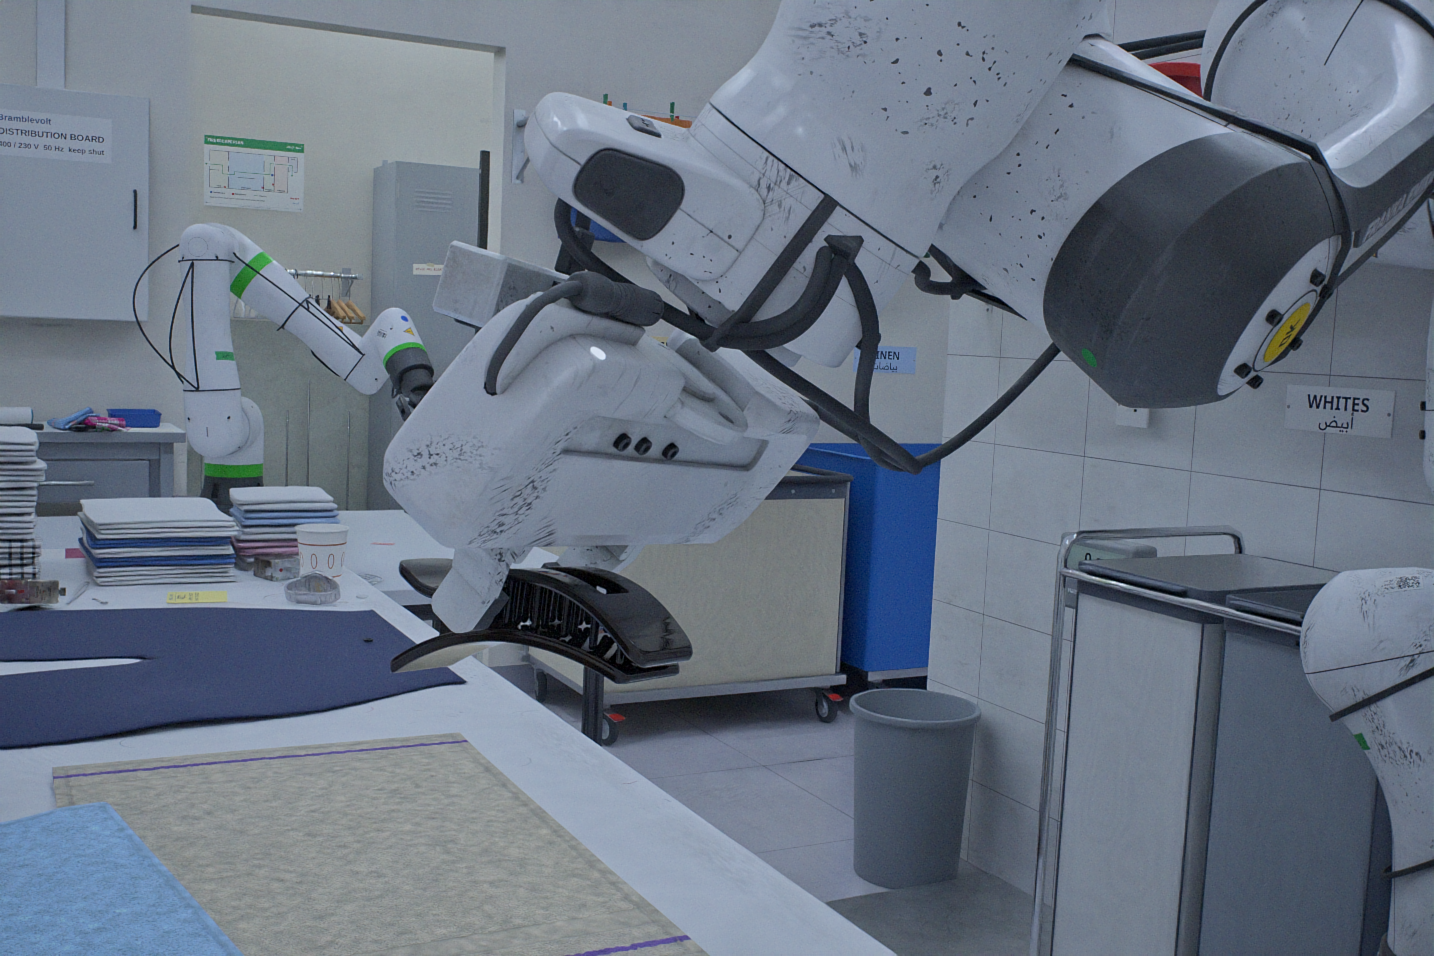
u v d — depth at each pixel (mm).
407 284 6077
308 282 6289
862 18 422
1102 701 2340
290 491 2175
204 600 1843
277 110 6147
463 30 4420
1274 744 2030
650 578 4221
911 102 425
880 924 2799
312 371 6340
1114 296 456
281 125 6162
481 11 4439
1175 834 2201
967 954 2677
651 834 1063
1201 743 2175
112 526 1906
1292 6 612
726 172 435
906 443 5318
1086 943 2379
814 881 3219
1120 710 2303
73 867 922
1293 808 2001
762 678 4442
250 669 1480
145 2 3998
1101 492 2970
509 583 501
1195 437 2740
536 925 877
